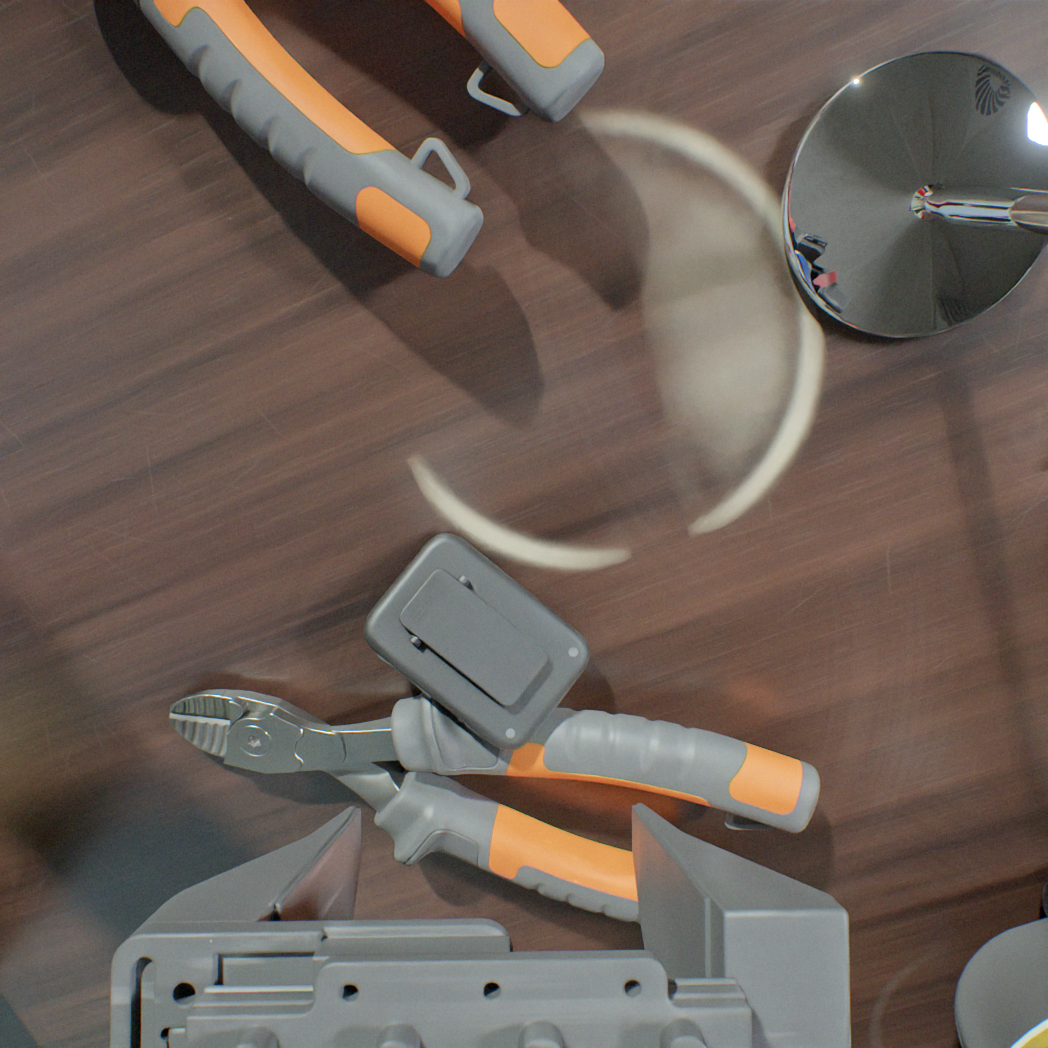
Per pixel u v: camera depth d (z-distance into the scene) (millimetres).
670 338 260
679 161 245
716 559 282
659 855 202
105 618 297
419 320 262
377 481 278
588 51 213
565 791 311
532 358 264
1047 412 263
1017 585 280
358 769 300
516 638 270
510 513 280
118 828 324
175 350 267
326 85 242
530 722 272
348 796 316
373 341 264
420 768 288
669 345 261
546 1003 140
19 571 293
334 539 285
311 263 258
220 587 292
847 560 280
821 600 285
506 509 279
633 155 245
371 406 270
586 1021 140
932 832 311
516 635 270
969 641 287
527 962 140
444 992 139
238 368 268
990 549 277
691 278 255
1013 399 262
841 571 281
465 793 301
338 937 152
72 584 294
